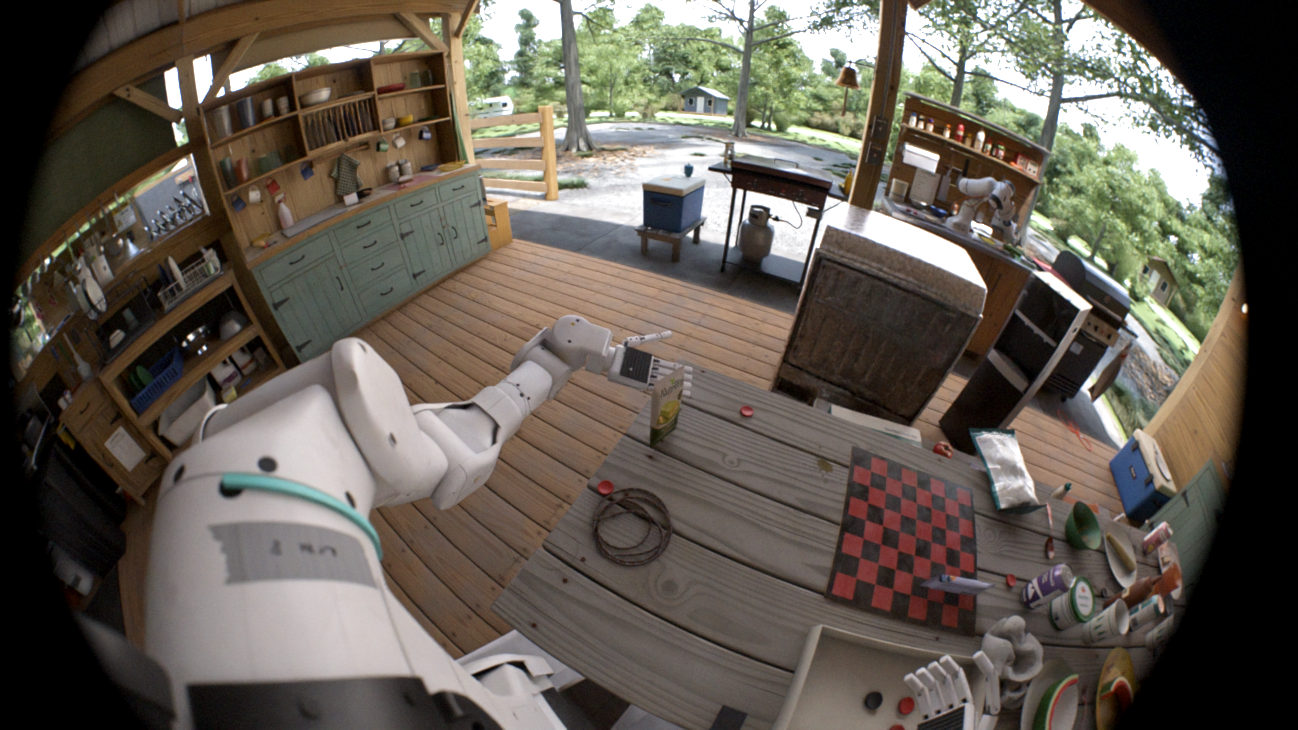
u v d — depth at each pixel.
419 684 0.061
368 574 0.085
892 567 0.449
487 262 3.098
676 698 0.336
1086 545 0.269
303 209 1.860
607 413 1.723
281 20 1.009
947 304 0.993
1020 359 1.093
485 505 1.305
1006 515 0.460
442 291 2.689
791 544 0.521
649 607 0.452
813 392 1.591
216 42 0.687
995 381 1.157
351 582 0.073
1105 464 0.968
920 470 0.604
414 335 2.214
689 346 2.139
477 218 2.852
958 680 0.174
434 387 1.831
